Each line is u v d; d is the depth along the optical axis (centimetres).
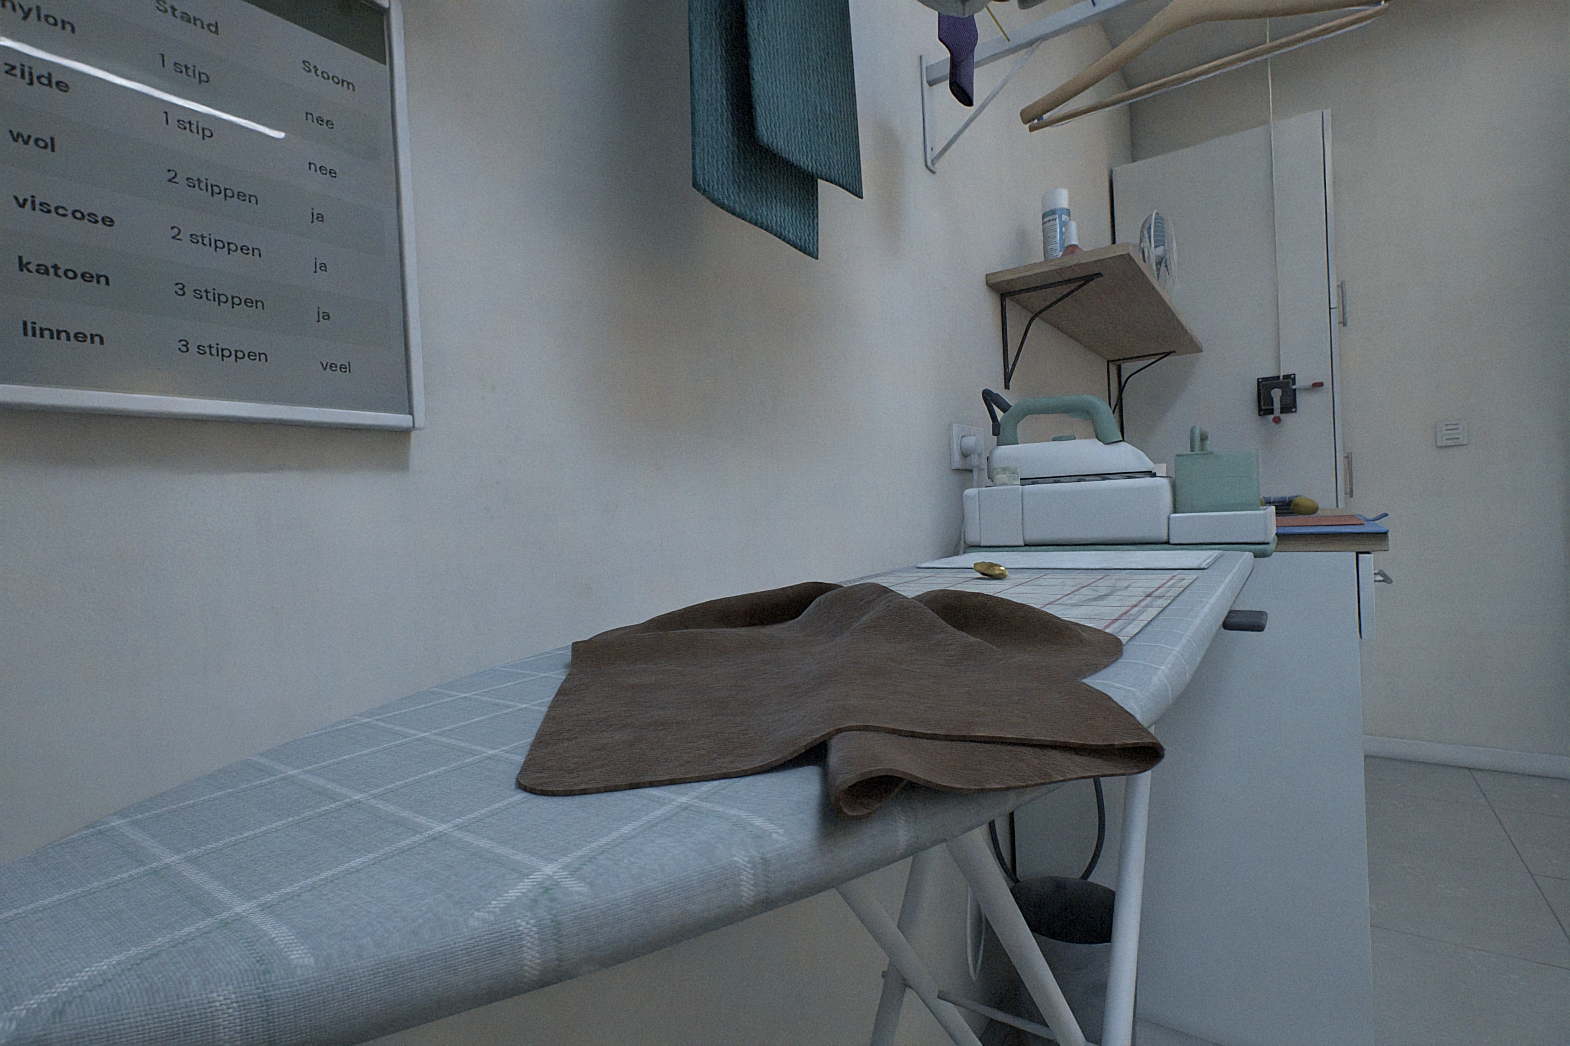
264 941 15.4
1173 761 132.4
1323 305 223.4
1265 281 231.5
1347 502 263.5
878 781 22.2
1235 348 236.9
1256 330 233.4
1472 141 240.8
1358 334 259.7
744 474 83.1
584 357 64.9
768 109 60.7
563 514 62.5
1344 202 260.3
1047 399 123.7
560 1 64.0
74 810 37.3
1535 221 233.3
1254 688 124.8
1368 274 257.4
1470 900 170.2
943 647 37.0
